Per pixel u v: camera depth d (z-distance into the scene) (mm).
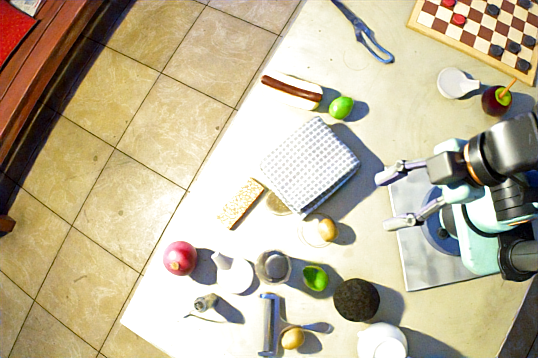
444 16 959
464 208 684
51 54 1510
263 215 915
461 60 942
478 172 308
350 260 877
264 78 926
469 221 678
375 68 958
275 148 942
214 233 917
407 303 846
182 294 896
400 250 861
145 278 911
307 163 859
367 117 936
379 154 916
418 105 930
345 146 864
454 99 925
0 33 1478
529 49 921
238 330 869
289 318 865
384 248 875
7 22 1487
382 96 943
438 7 966
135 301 903
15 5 1576
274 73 930
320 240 892
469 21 951
